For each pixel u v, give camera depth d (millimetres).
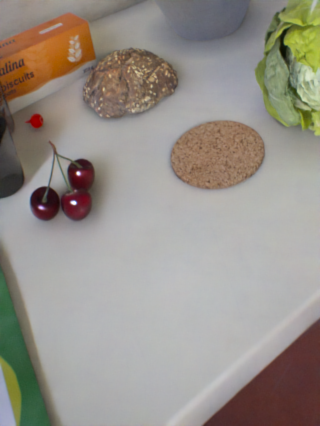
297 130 533
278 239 418
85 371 344
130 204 471
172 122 570
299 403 607
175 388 328
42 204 450
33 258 431
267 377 636
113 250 428
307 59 441
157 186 487
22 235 454
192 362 341
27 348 362
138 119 583
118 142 551
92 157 535
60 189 499
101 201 478
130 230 444
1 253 439
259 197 460
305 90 482
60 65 648
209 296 381
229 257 409
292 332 368
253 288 383
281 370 641
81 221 460
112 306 384
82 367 347
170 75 615
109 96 586
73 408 325
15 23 755
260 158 493
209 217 447
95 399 328
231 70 649
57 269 418
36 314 385
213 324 362
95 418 319
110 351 354
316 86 481
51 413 324
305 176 476
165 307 378
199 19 686
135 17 820
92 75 607
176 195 474
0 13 736
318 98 486
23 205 486
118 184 495
